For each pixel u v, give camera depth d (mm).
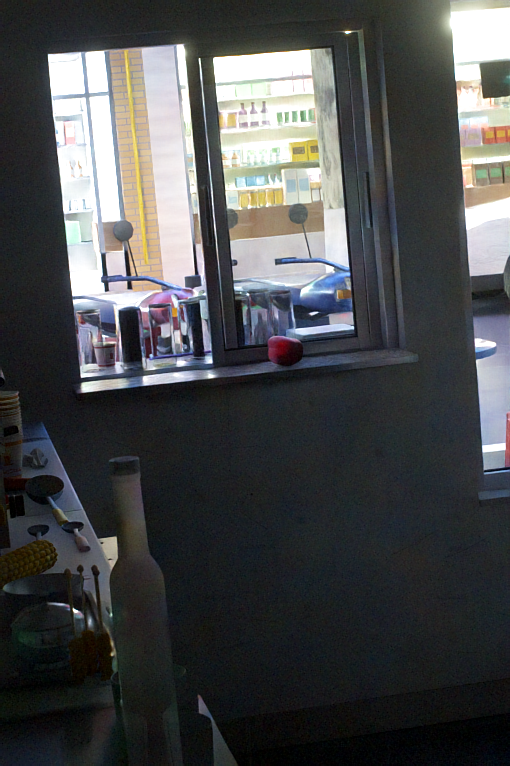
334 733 4480
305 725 4463
